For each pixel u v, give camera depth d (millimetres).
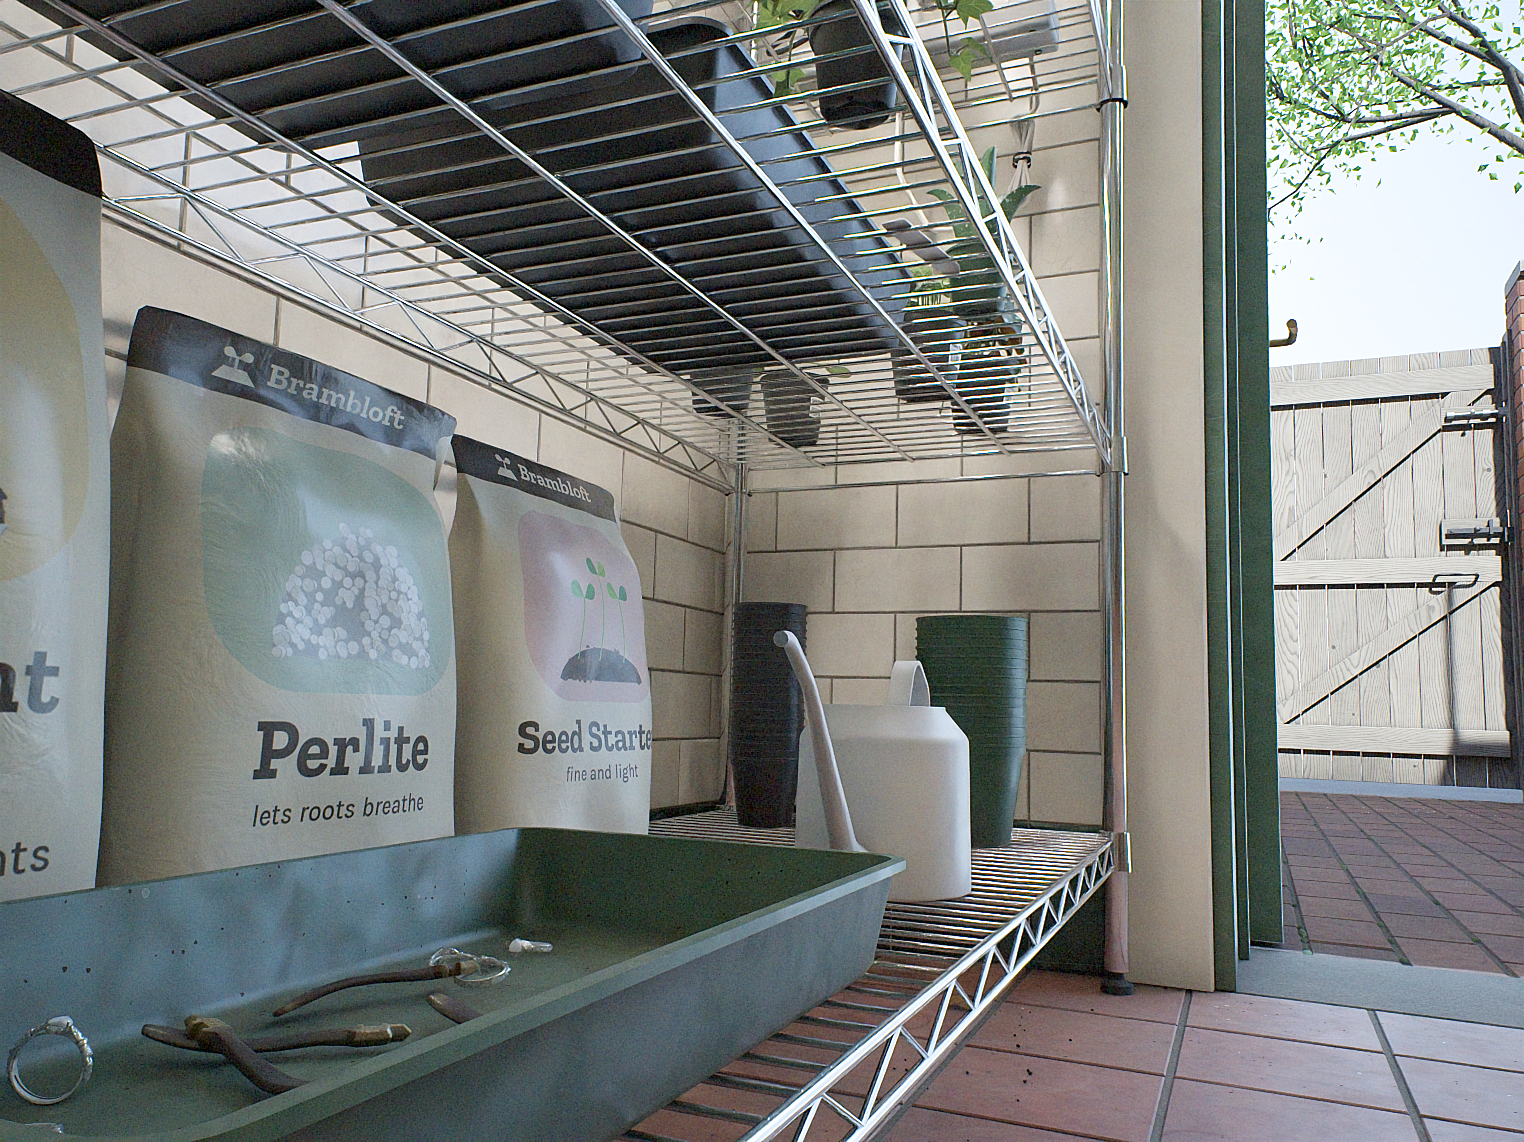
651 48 485
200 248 653
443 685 596
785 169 671
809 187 705
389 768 547
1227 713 1158
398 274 870
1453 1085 861
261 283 749
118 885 378
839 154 1334
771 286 768
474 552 684
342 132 579
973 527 1279
